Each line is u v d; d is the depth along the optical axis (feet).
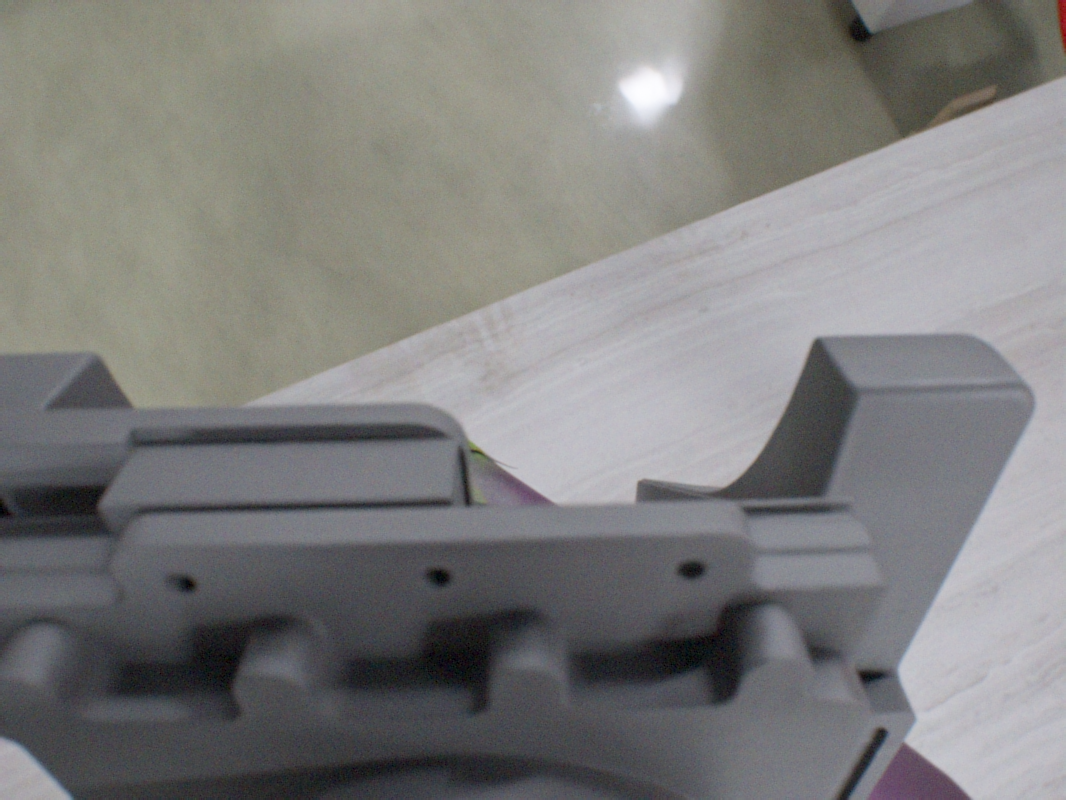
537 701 0.189
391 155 3.760
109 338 3.439
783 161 3.958
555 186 3.805
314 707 0.187
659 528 0.179
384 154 3.757
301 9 3.890
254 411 0.213
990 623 1.134
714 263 1.217
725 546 0.180
